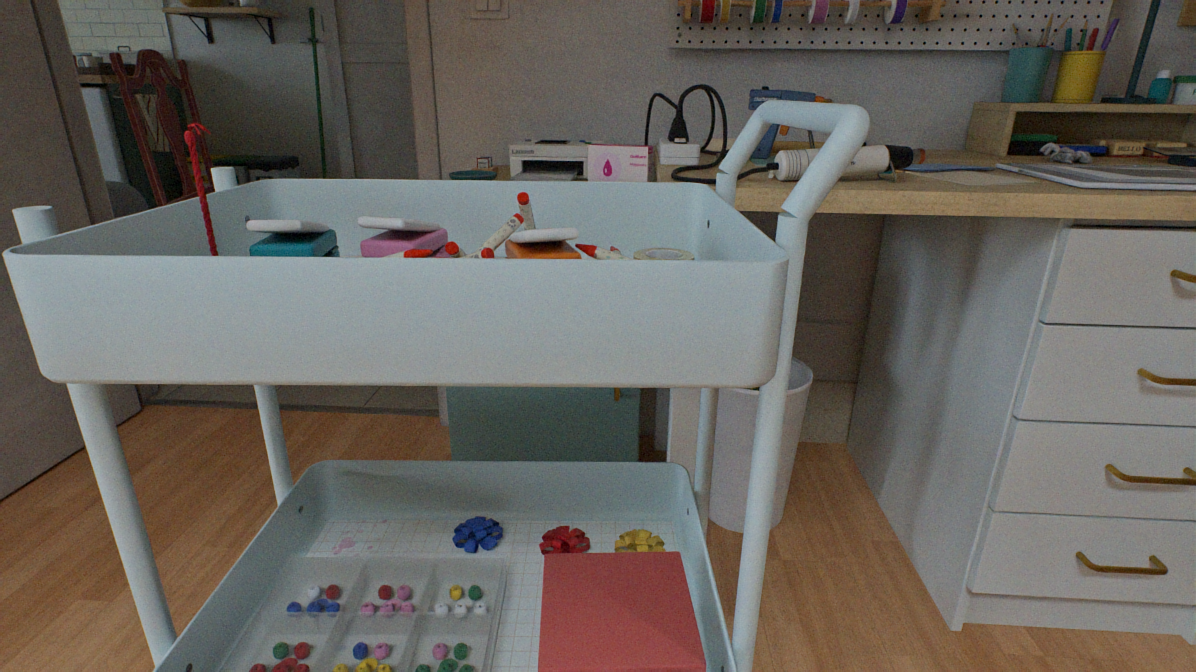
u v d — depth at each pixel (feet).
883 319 4.714
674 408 3.182
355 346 1.130
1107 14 4.187
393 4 10.121
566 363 1.143
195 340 1.124
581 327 1.119
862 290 5.067
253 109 12.992
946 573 3.663
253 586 1.922
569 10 4.500
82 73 11.072
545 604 1.707
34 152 4.768
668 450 3.286
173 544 4.208
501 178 4.127
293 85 12.776
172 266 1.077
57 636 3.499
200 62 12.737
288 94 12.843
